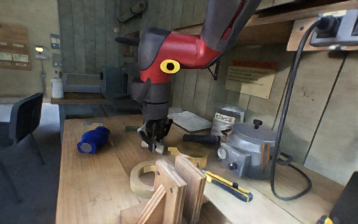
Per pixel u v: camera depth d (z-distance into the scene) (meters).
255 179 0.449
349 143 0.483
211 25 0.296
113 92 1.379
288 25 0.398
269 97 0.671
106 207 0.308
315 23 0.249
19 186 1.413
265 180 0.450
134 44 1.027
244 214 0.331
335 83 0.502
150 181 0.391
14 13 3.075
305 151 0.575
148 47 0.362
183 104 1.197
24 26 3.194
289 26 0.404
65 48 2.234
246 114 0.765
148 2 1.620
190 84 1.115
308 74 0.556
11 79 3.314
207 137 0.611
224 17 0.264
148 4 1.622
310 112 0.557
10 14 3.052
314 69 0.542
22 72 3.370
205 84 0.991
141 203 0.305
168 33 0.370
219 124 0.671
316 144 0.548
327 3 0.322
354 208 0.199
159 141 0.516
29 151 1.904
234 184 0.383
